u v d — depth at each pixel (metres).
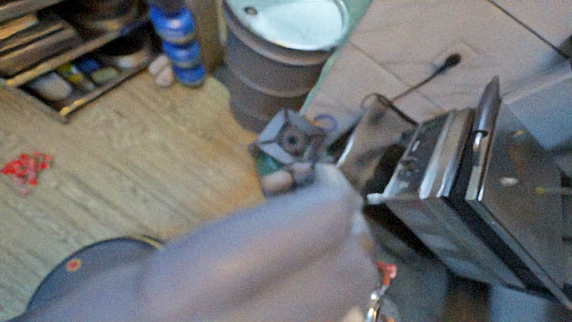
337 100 1.040
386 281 0.427
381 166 0.663
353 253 0.060
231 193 1.327
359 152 0.660
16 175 1.026
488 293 0.529
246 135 1.510
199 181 1.301
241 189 1.353
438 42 0.621
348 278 0.056
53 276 0.783
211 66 1.591
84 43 1.048
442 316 0.533
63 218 1.054
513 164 0.431
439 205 0.422
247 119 1.373
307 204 0.055
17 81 0.914
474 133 0.357
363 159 0.654
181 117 1.426
